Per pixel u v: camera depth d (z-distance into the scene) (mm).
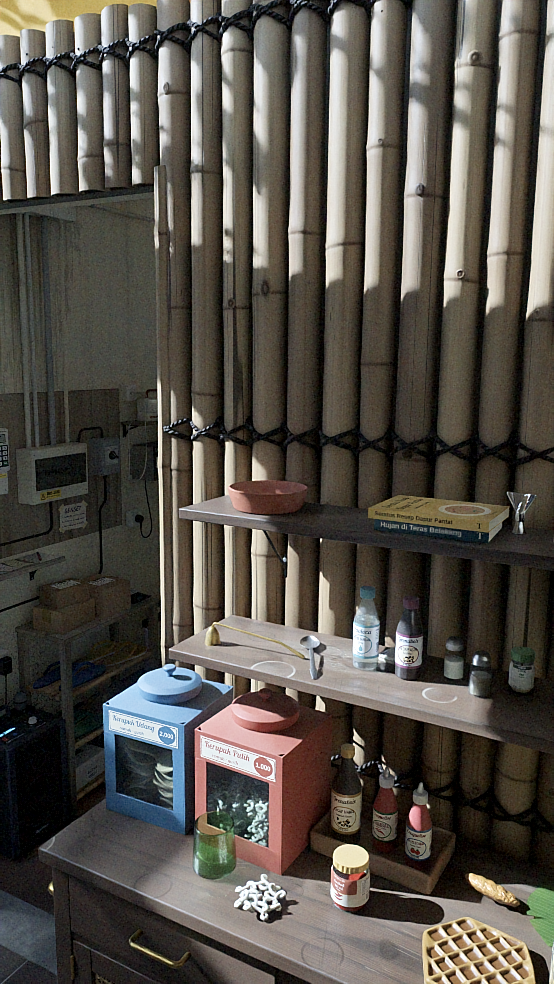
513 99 1297
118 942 1433
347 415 1540
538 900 1341
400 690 1327
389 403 1510
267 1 1482
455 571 1479
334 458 1559
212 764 1529
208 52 1569
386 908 1327
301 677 1376
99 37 1714
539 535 1297
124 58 1675
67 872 1447
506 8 1284
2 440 2703
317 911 1318
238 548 1717
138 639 3648
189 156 1653
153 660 3334
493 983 1153
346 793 1460
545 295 1313
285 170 1545
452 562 1474
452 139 1367
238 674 1428
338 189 1470
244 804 1464
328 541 1596
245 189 1586
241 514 1438
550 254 1299
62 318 2968
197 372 1691
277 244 1562
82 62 1712
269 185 1542
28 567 2786
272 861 1414
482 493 1427
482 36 1310
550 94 1267
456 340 1404
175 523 1788
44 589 2916
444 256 1423
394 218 1445
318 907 1328
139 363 3460
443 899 1351
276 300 1581
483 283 1396
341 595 1606
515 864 1447
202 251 1640
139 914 1394
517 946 1219
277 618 1703
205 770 1467
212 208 1626
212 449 1717
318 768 1504
